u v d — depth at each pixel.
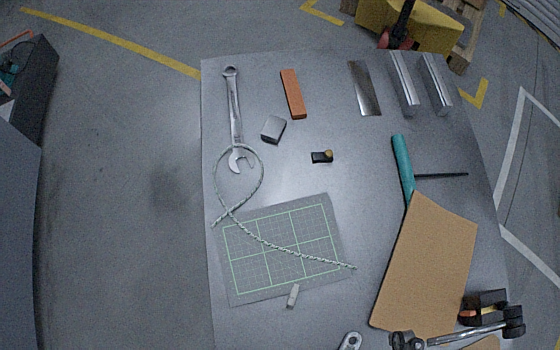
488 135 1.499
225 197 0.524
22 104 1.260
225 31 1.649
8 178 1.104
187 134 1.497
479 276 0.491
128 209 1.418
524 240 1.368
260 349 0.472
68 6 1.810
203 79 0.577
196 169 1.456
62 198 1.435
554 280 1.313
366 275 0.495
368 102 0.559
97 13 1.752
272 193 0.525
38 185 1.455
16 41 1.764
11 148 1.115
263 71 0.579
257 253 0.501
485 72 1.604
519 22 1.767
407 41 1.422
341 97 0.565
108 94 1.567
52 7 1.832
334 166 0.535
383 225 0.512
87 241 1.386
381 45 1.472
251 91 0.569
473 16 1.551
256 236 0.503
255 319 0.482
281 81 0.573
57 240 1.387
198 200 1.423
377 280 0.493
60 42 1.703
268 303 0.487
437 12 1.246
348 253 0.503
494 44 1.673
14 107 1.200
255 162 0.537
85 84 1.593
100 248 1.378
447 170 0.533
